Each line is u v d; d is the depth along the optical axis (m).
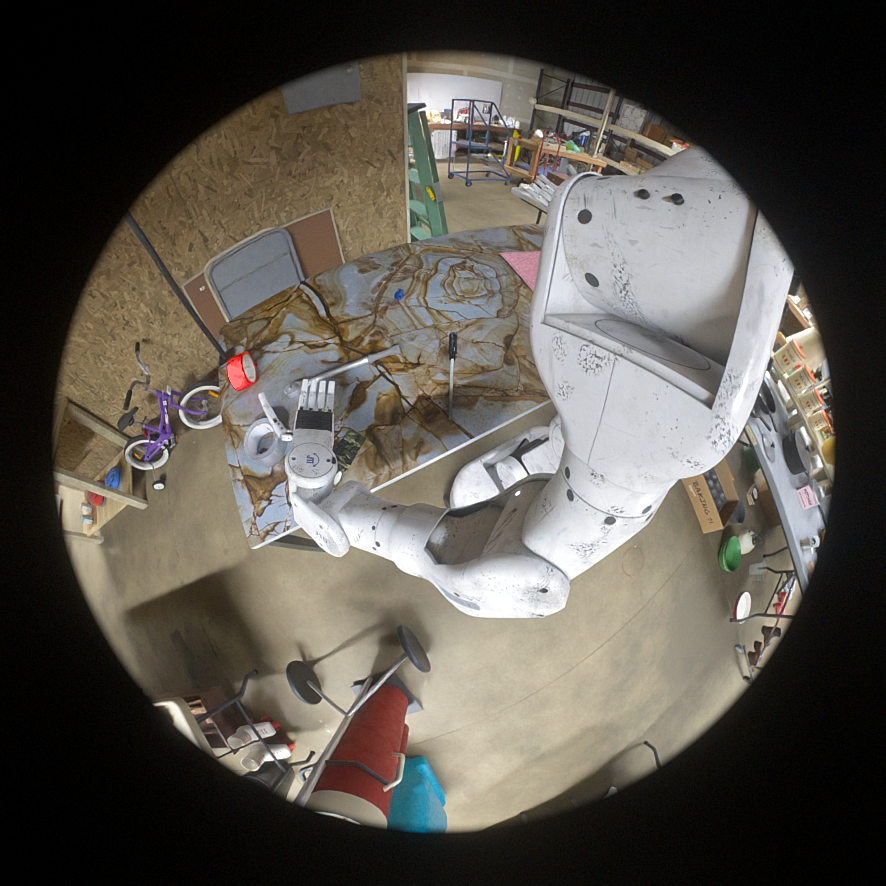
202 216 0.640
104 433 0.936
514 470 0.850
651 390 0.101
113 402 0.926
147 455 1.106
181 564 1.118
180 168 0.393
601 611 1.162
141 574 1.020
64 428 0.672
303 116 0.498
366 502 0.386
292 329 0.768
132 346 0.833
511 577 0.202
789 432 0.688
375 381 0.701
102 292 0.500
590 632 1.120
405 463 0.628
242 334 0.768
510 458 0.886
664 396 0.095
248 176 0.623
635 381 0.107
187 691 0.726
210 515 1.261
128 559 1.035
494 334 0.771
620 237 0.093
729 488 1.261
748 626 0.962
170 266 0.713
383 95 0.538
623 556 1.272
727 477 1.269
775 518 1.200
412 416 0.669
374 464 0.624
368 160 0.860
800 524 0.576
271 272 1.054
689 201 0.055
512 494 0.295
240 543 1.225
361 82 0.448
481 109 3.229
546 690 0.998
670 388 0.091
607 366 0.120
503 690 1.010
